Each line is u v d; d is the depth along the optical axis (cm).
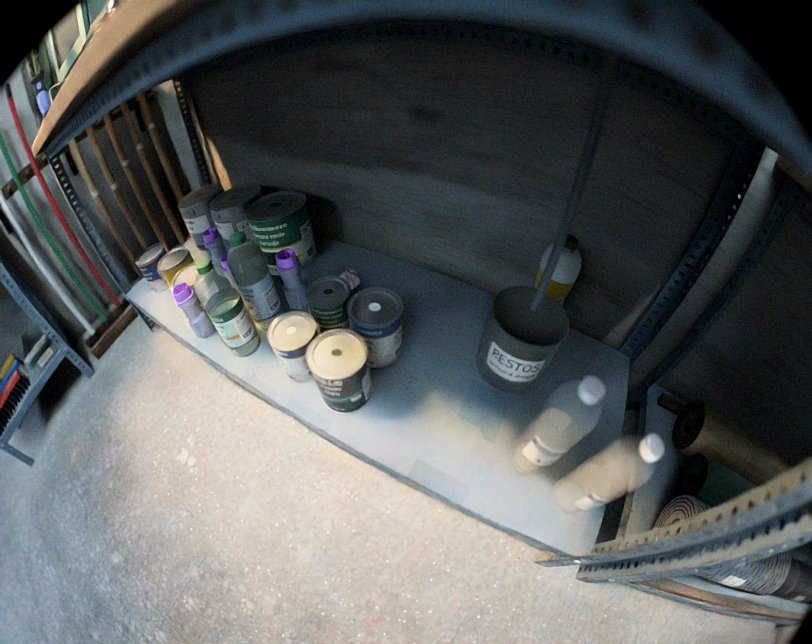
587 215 54.0
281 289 85.7
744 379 50.2
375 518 71.3
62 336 82.6
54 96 35.6
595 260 60.4
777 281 30.9
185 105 72.6
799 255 23.1
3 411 58.4
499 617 56.7
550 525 50.6
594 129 26.7
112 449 79.3
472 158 58.3
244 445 81.7
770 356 40.8
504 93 43.4
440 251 83.3
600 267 60.8
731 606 31.3
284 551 66.6
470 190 64.9
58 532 60.4
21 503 62.3
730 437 46.2
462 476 56.9
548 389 66.3
